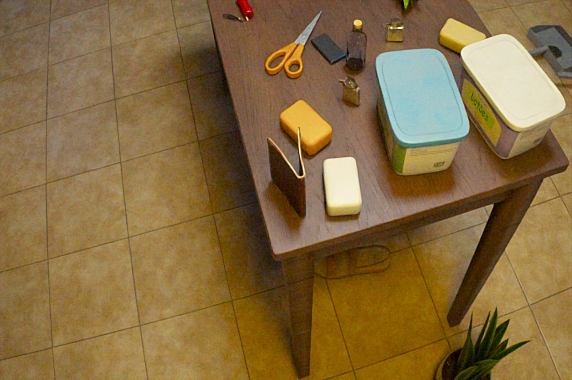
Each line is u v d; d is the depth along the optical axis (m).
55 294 1.728
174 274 1.751
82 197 1.924
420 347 1.586
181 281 1.737
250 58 1.129
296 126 0.988
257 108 1.057
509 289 1.659
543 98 0.906
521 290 1.654
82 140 2.062
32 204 1.919
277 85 1.086
